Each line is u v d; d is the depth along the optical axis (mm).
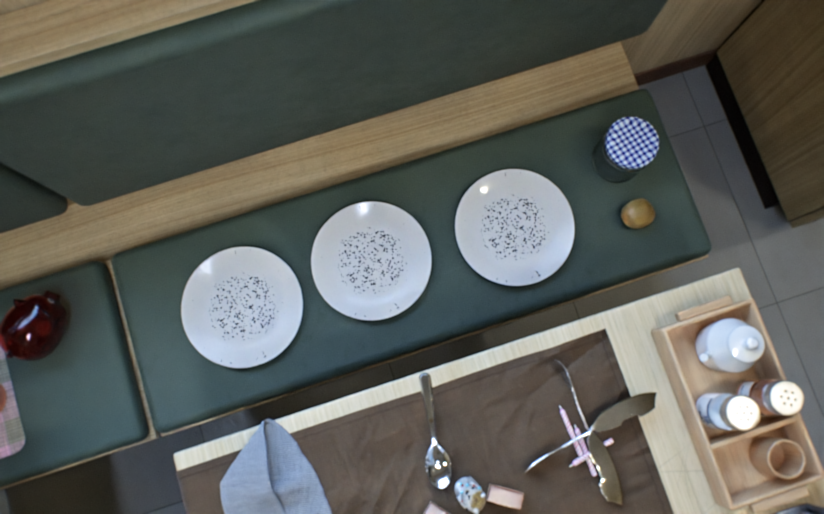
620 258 1152
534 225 1151
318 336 1132
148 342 1131
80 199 1061
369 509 823
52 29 732
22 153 866
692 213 1164
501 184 1160
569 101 1260
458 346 1572
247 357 1112
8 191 956
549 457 832
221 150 1052
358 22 820
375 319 1117
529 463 824
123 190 1080
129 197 1233
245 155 1101
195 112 907
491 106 1259
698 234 1158
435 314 1137
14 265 1214
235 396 1117
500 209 1156
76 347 1130
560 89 1264
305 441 836
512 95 1263
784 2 1330
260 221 1164
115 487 1523
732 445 829
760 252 1605
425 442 836
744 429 752
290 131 1066
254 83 883
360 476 829
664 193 1170
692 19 1381
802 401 757
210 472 831
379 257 1143
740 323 800
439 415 841
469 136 1250
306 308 1140
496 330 1577
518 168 1178
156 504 1517
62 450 1104
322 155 1245
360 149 1247
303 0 765
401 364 1565
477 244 1145
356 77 959
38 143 855
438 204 1168
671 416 841
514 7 908
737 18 1456
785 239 1610
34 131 824
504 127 1253
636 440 835
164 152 995
